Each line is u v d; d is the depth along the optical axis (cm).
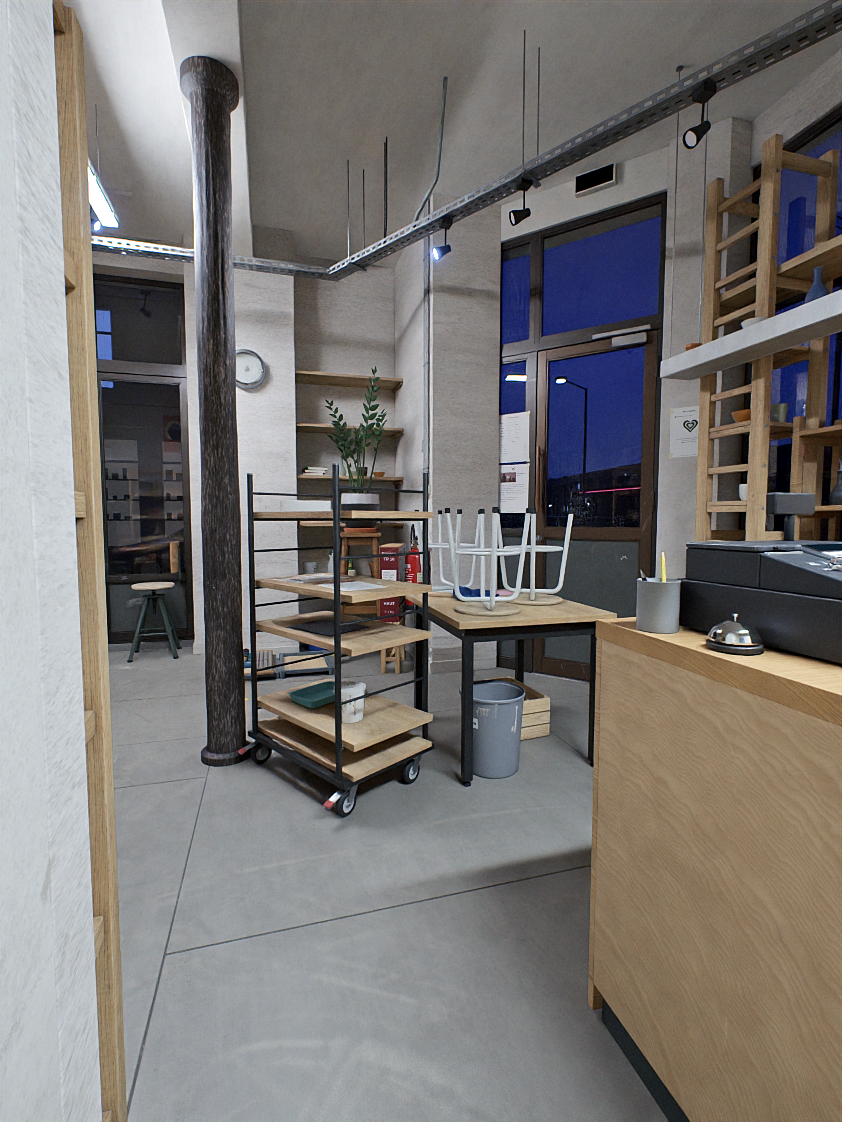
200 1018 121.2
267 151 326.8
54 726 46.1
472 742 225.0
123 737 276.6
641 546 345.3
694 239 311.9
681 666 92.5
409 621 450.6
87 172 83.8
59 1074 45.8
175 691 350.2
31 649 42.0
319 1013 122.4
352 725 215.9
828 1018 69.0
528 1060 111.8
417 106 291.0
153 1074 108.9
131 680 373.9
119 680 373.9
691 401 317.6
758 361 252.6
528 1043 115.5
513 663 400.8
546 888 163.9
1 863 36.7
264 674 371.7
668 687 95.7
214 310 233.8
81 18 240.0
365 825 197.4
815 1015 70.6
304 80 273.8
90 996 53.7
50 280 47.1
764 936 77.8
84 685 85.2
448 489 385.4
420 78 272.5
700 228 309.9
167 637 468.8
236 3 199.9
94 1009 54.8
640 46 254.0
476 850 182.6
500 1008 123.7
